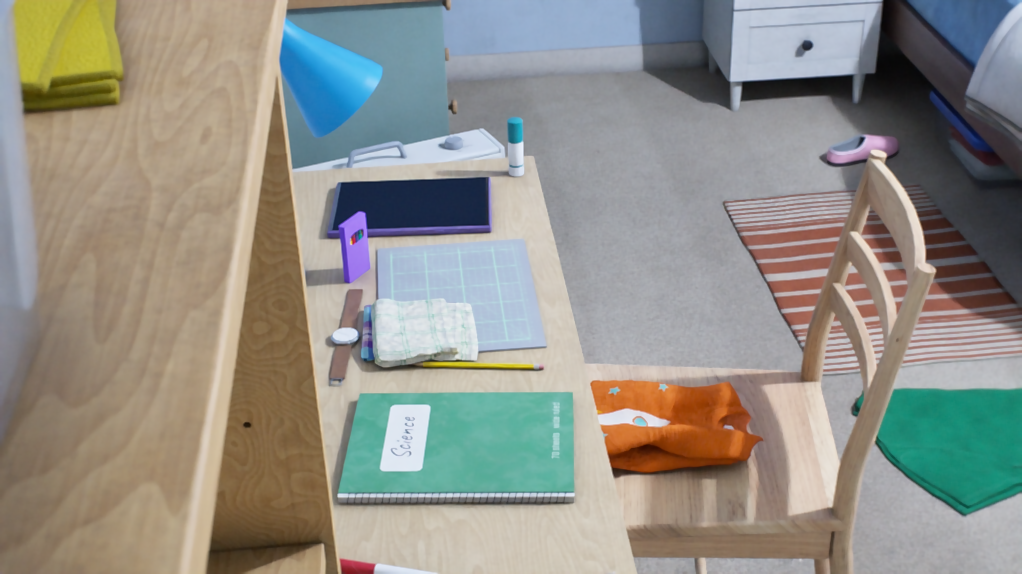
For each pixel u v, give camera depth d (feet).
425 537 4.986
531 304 6.334
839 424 9.615
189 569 1.216
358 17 9.415
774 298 11.084
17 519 1.268
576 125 14.101
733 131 13.866
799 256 11.613
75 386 1.452
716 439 6.726
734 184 12.850
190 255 1.690
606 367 7.599
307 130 9.796
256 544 3.331
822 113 14.185
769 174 13.009
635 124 14.081
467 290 6.458
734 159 13.309
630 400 6.982
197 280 1.636
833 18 13.745
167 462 1.335
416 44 9.550
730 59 13.907
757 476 6.746
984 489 8.890
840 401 9.849
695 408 7.021
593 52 15.164
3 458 1.348
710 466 6.824
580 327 10.795
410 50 9.568
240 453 3.192
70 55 2.198
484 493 5.144
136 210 1.798
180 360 1.489
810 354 7.341
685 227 12.155
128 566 1.208
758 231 12.009
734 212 12.325
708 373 7.521
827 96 14.559
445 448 5.380
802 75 14.025
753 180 12.910
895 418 9.578
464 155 9.329
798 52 13.922
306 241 6.937
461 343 6.013
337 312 6.342
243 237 1.756
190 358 1.492
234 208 1.795
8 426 1.393
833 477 6.722
